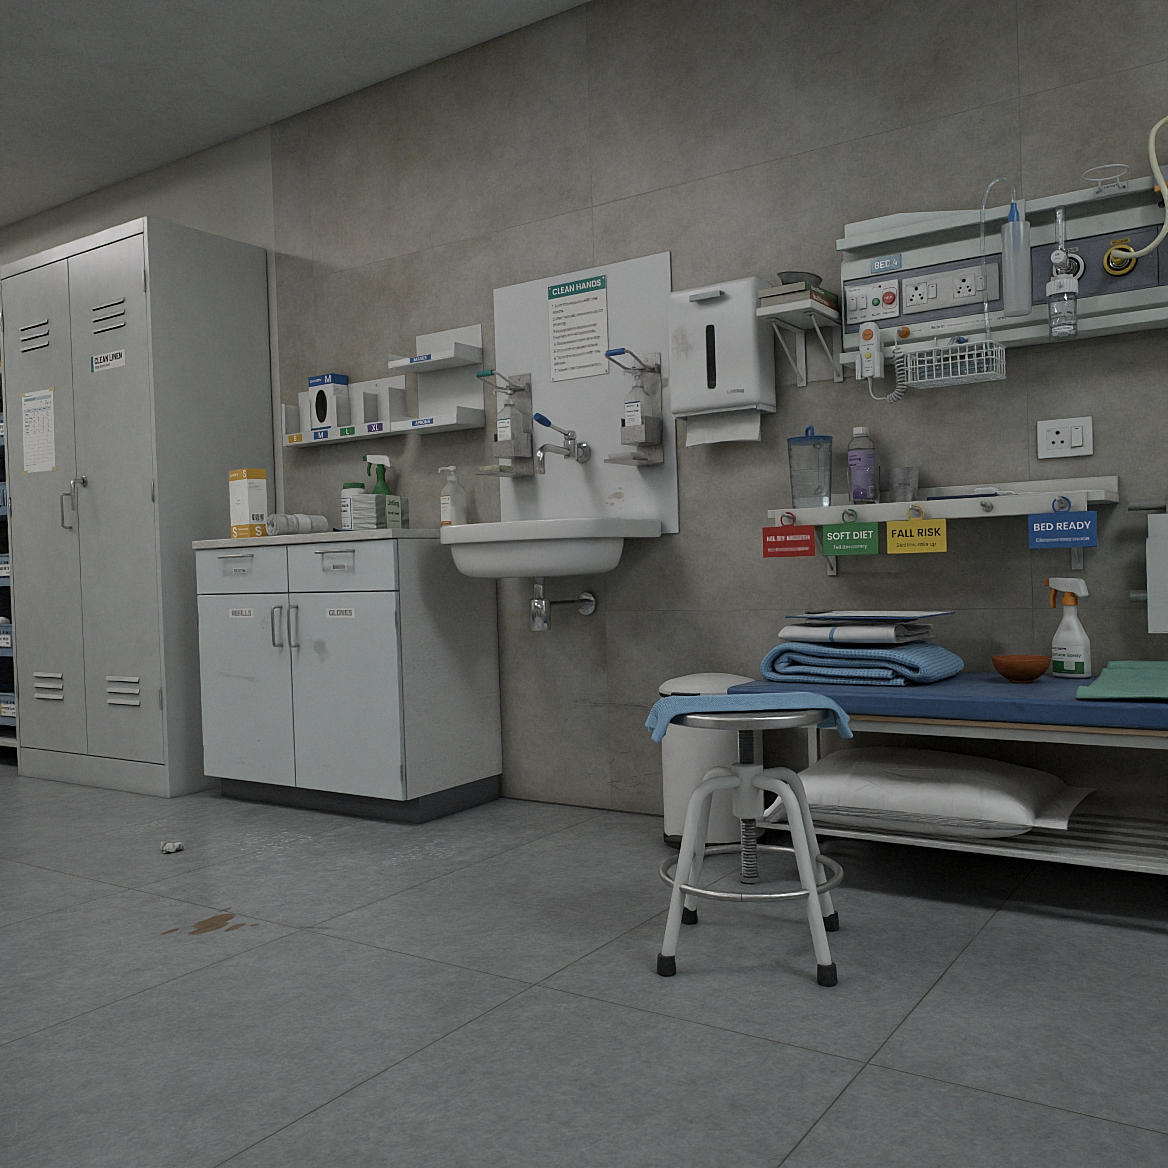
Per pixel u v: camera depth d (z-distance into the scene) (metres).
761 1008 1.778
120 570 3.753
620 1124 1.425
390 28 3.315
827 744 2.854
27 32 3.267
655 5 3.071
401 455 3.674
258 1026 1.773
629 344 3.148
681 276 3.052
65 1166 1.367
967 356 2.391
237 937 2.214
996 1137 1.363
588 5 3.197
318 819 3.254
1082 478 2.475
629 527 2.933
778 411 2.901
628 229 3.145
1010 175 2.554
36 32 3.269
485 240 3.442
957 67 2.613
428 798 3.180
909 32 2.675
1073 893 2.319
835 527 2.579
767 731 2.949
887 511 2.529
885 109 2.714
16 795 3.776
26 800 3.683
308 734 3.301
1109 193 2.345
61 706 3.987
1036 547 2.328
